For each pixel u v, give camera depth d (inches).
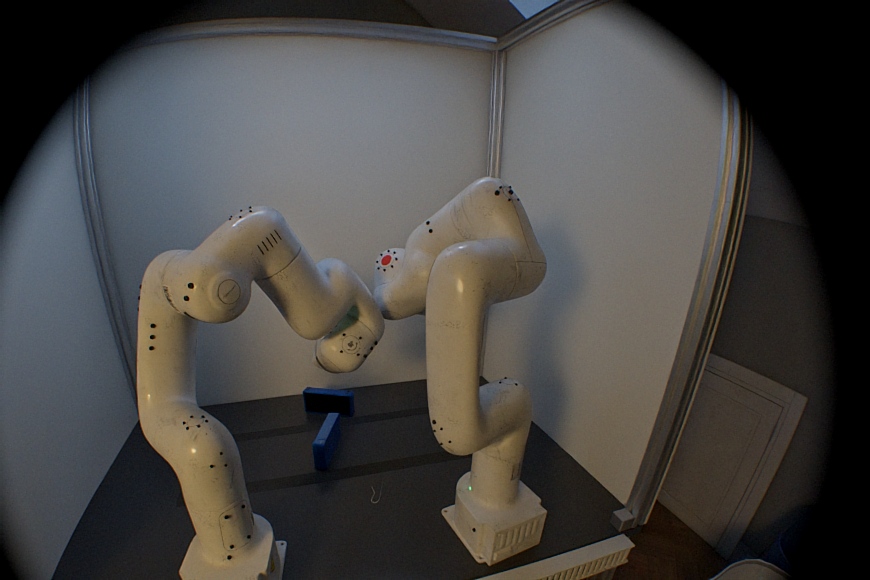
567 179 29.43
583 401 31.17
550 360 34.91
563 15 25.04
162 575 21.95
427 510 27.67
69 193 27.39
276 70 30.74
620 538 24.97
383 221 38.92
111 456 31.95
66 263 27.19
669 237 21.52
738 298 48.89
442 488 29.80
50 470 22.94
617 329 26.72
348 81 32.68
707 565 52.65
